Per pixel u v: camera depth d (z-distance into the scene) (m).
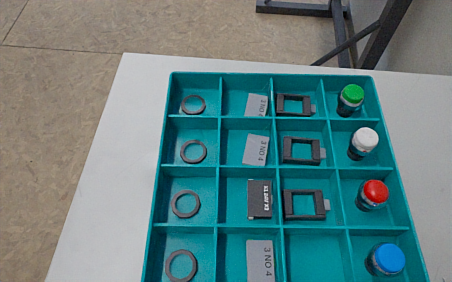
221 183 0.352
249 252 0.306
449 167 0.372
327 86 0.410
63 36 1.706
